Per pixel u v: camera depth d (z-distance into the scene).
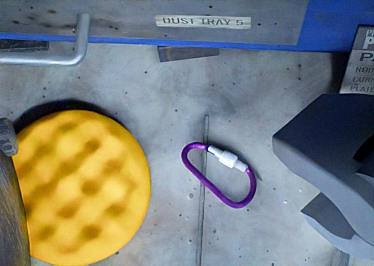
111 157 0.739
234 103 0.766
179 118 0.764
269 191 0.742
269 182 0.744
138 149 0.739
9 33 0.628
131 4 0.549
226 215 0.738
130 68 0.780
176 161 0.754
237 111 0.763
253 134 0.757
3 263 0.620
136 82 0.776
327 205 0.598
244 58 0.777
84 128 0.745
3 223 0.628
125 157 0.734
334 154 0.531
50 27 0.600
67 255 0.714
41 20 0.588
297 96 0.765
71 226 0.717
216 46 0.629
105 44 0.787
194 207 0.742
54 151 0.738
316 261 0.724
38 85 0.780
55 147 0.740
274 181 0.744
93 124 0.744
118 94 0.773
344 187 0.514
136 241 0.736
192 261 0.729
